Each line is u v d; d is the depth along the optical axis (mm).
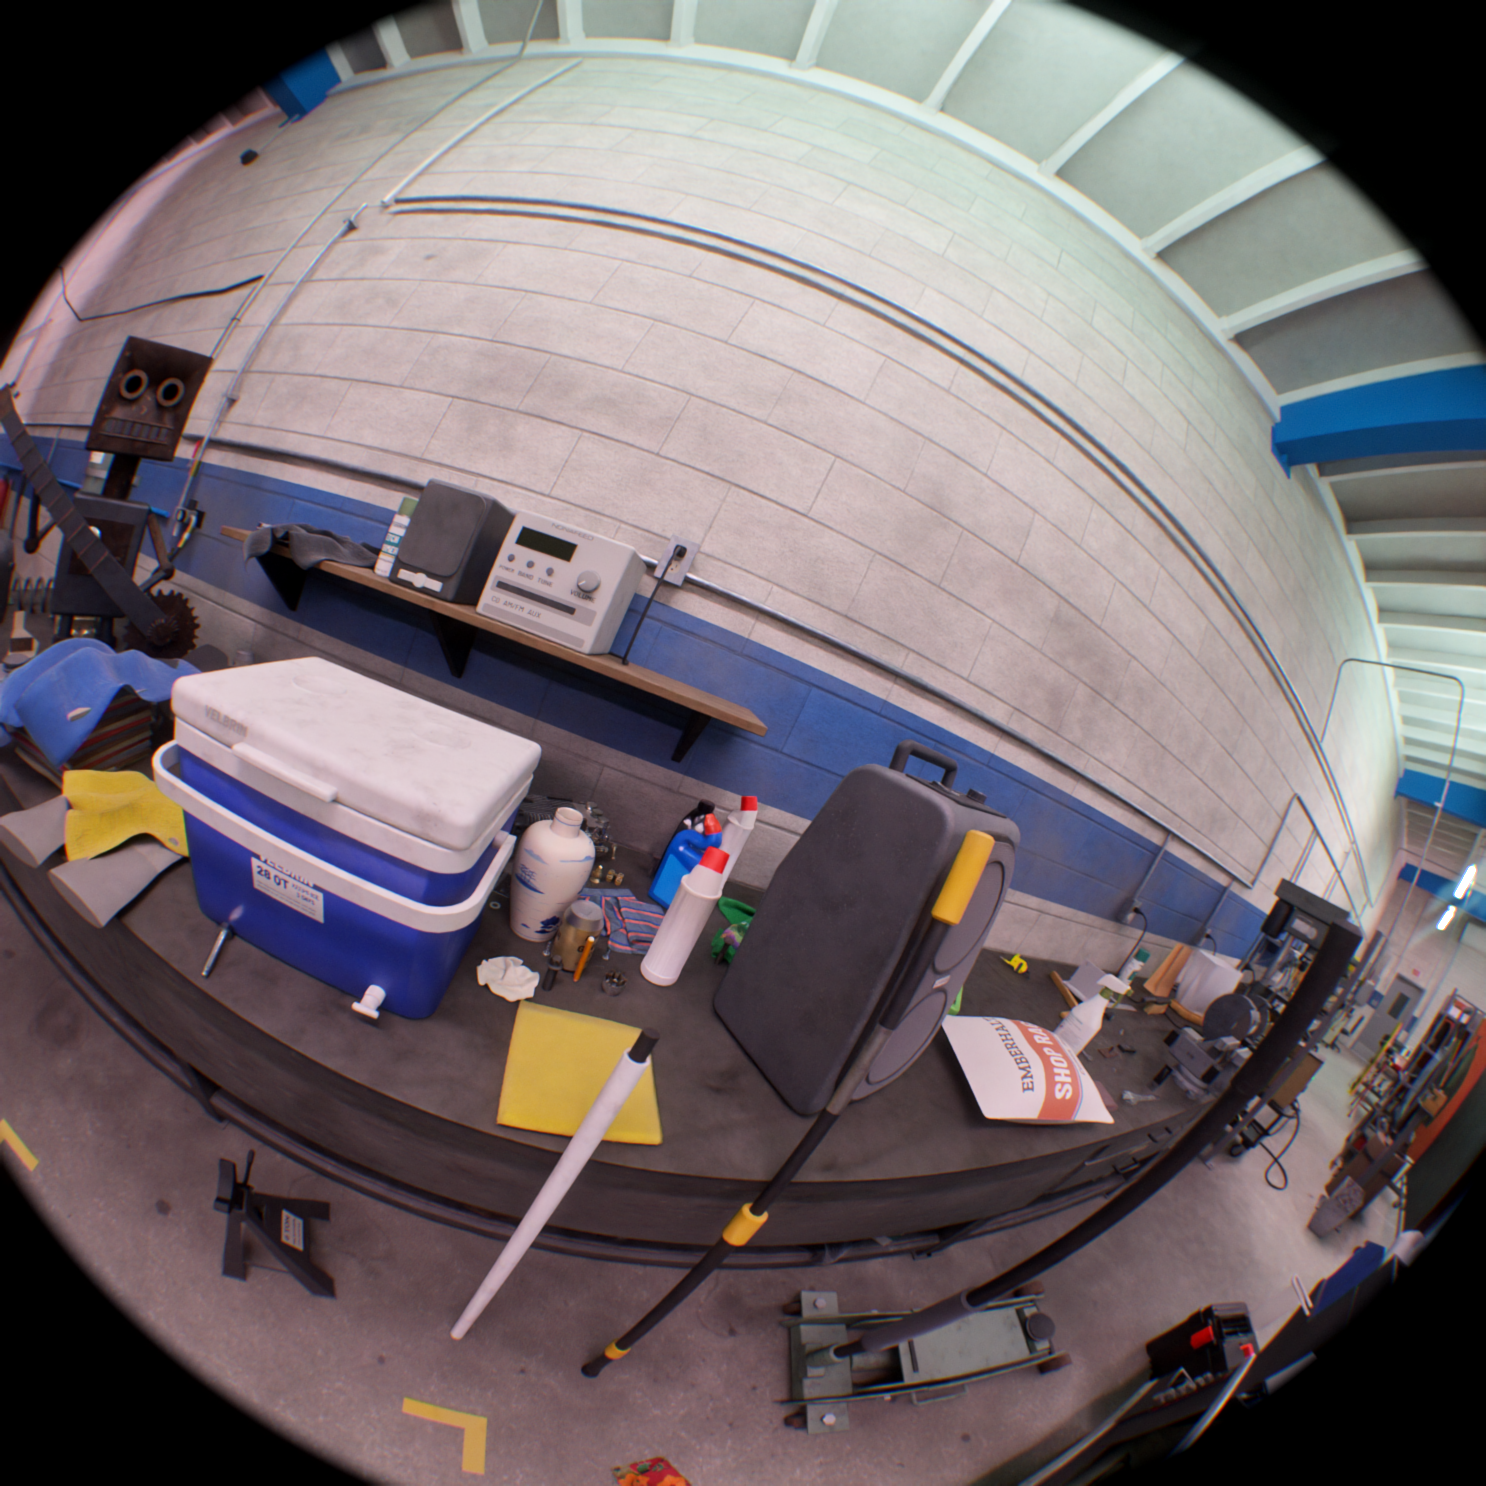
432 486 749
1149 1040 1104
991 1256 825
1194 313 905
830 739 1247
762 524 1086
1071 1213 1000
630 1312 531
